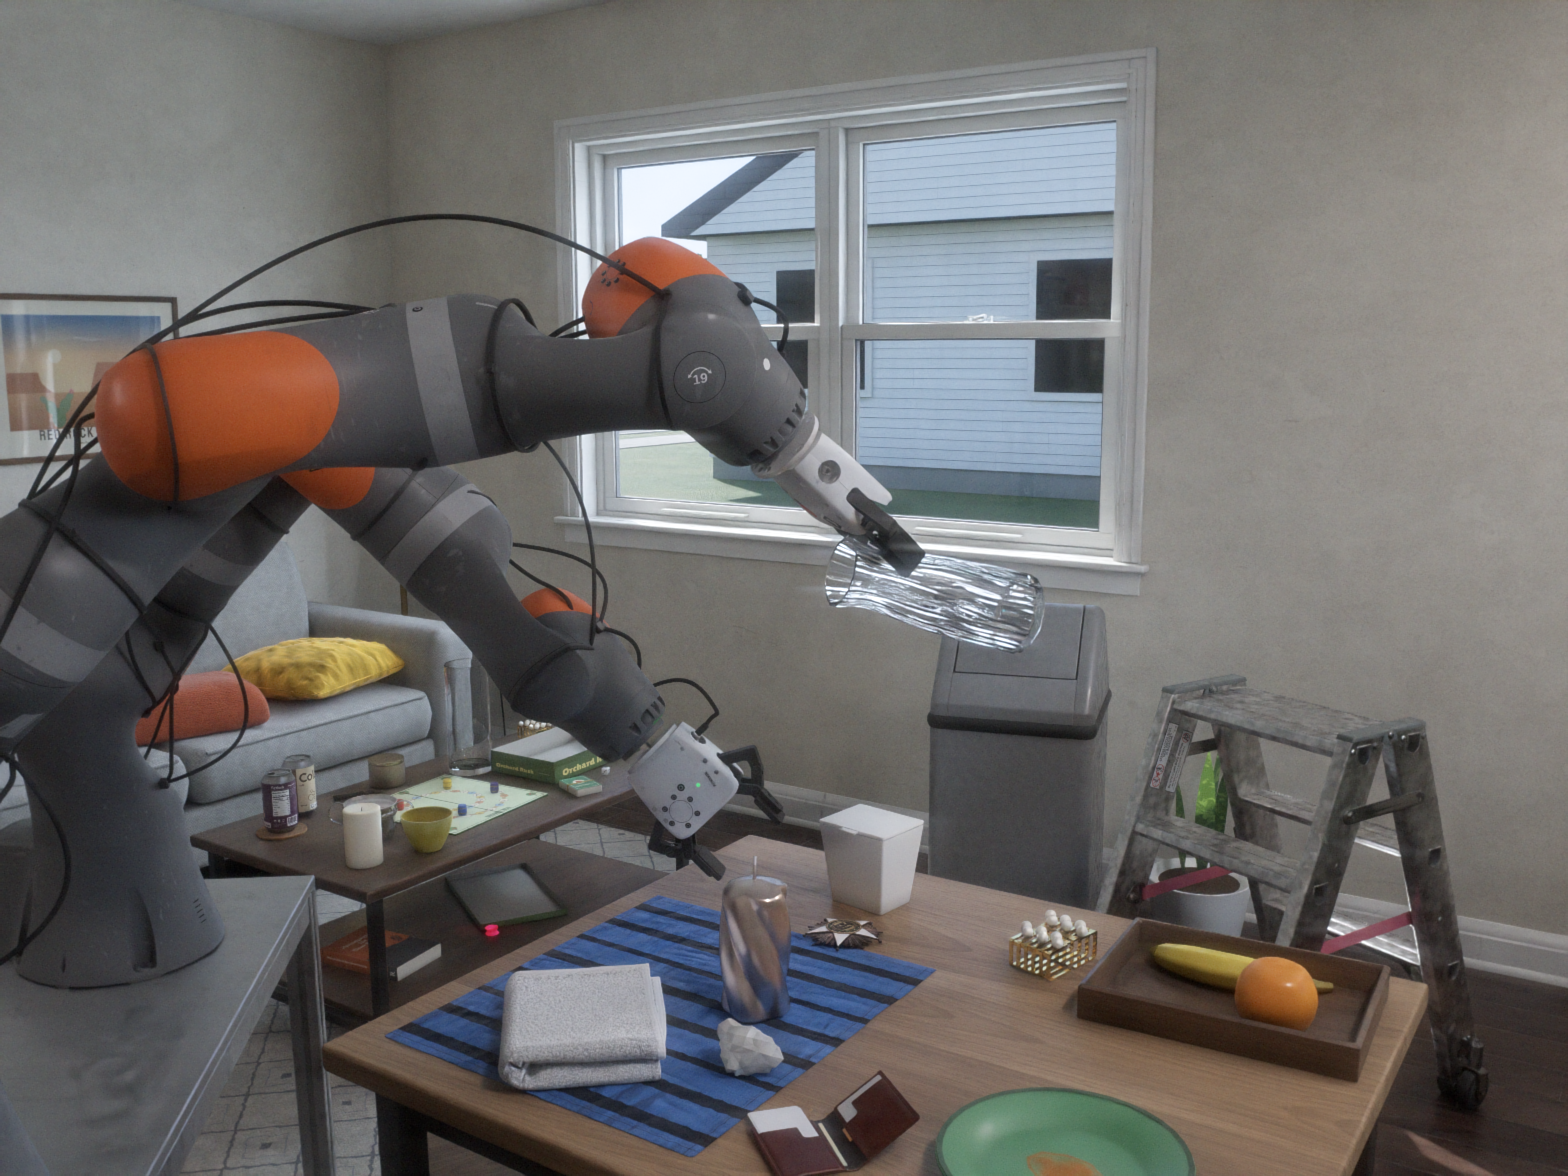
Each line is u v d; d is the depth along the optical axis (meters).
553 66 4.305
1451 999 2.532
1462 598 3.080
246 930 1.747
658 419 1.110
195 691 3.496
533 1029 1.253
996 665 2.996
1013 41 3.475
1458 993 2.542
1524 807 3.066
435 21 4.365
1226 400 3.310
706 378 1.098
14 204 3.719
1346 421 3.165
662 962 1.466
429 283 4.736
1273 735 2.396
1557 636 2.982
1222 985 1.372
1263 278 3.223
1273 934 2.851
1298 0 3.091
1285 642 3.313
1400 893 3.242
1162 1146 1.088
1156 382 3.399
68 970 1.579
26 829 1.669
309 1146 1.960
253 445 1.034
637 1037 1.219
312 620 4.303
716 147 4.142
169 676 1.650
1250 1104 1.178
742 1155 1.110
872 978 1.426
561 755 3.353
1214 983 1.376
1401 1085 2.645
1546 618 2.990
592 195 4.374
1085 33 3.371
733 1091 1.207
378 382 1.071
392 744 3.903
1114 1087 1.210
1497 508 3.014
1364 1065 1.240
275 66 4.359
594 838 4.037
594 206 4.376
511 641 1.470
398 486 1.487
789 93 3.836
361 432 1.075
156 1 4.003
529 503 4.618
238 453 1.032
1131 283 3.386
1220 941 1.443
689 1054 1.272
